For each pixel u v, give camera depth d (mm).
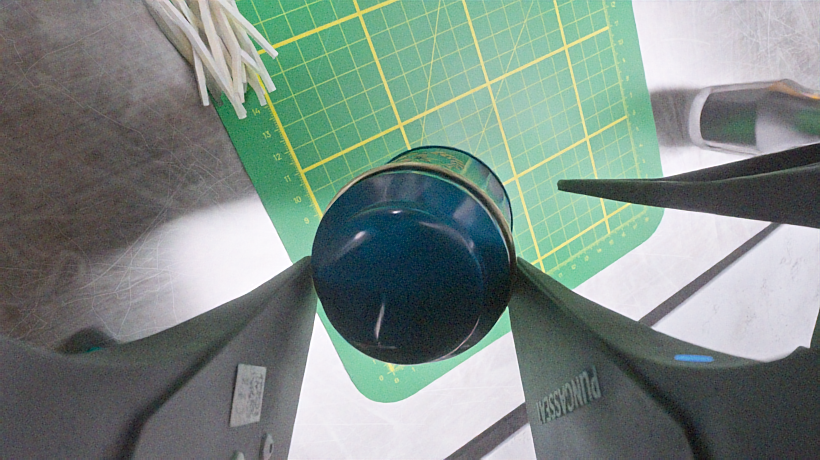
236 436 88
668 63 306
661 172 317
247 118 211
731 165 144
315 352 248
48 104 184
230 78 192
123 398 56
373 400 264
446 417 290
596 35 275
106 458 53
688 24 306
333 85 222
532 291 119
